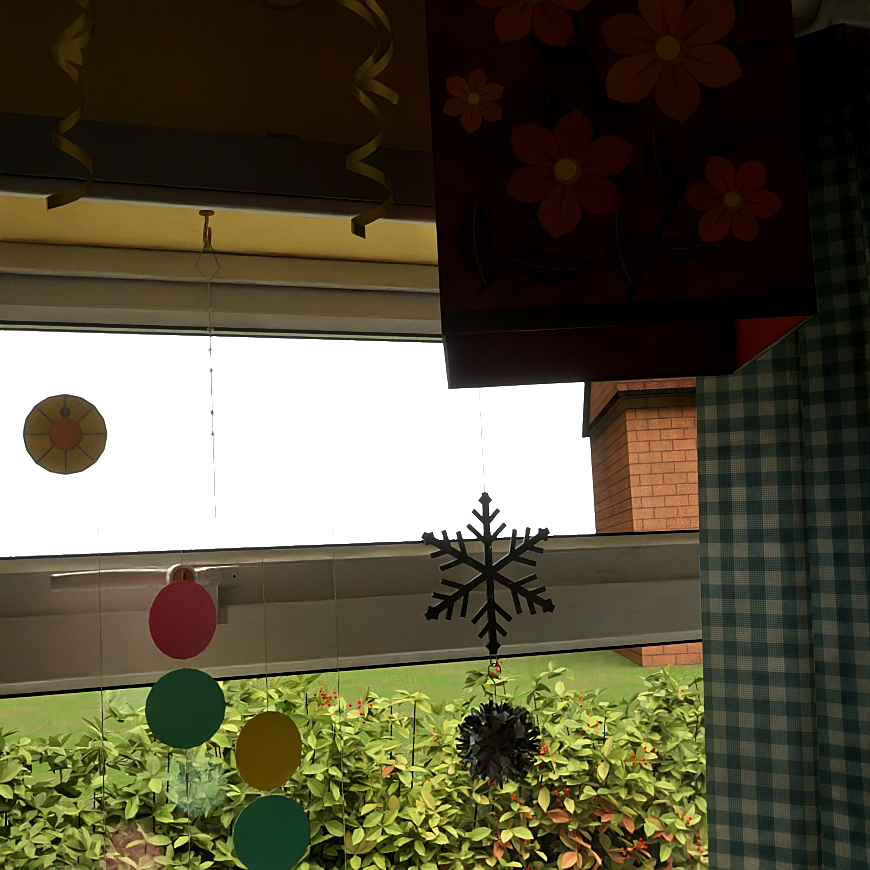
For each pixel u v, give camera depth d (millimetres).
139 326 1051
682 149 661
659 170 660
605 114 664
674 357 849
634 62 667
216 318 1071
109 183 836
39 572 985
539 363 851
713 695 924
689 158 660
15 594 977
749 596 911
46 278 1016
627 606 1170
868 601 917
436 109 667
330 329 1116
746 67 665
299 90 942
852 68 992
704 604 933
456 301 655
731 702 915
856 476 927
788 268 652
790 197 656
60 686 975
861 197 984
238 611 1026
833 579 943
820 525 953
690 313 651
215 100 915
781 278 652
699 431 944
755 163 659
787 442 899
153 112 896
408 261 1119
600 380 848
